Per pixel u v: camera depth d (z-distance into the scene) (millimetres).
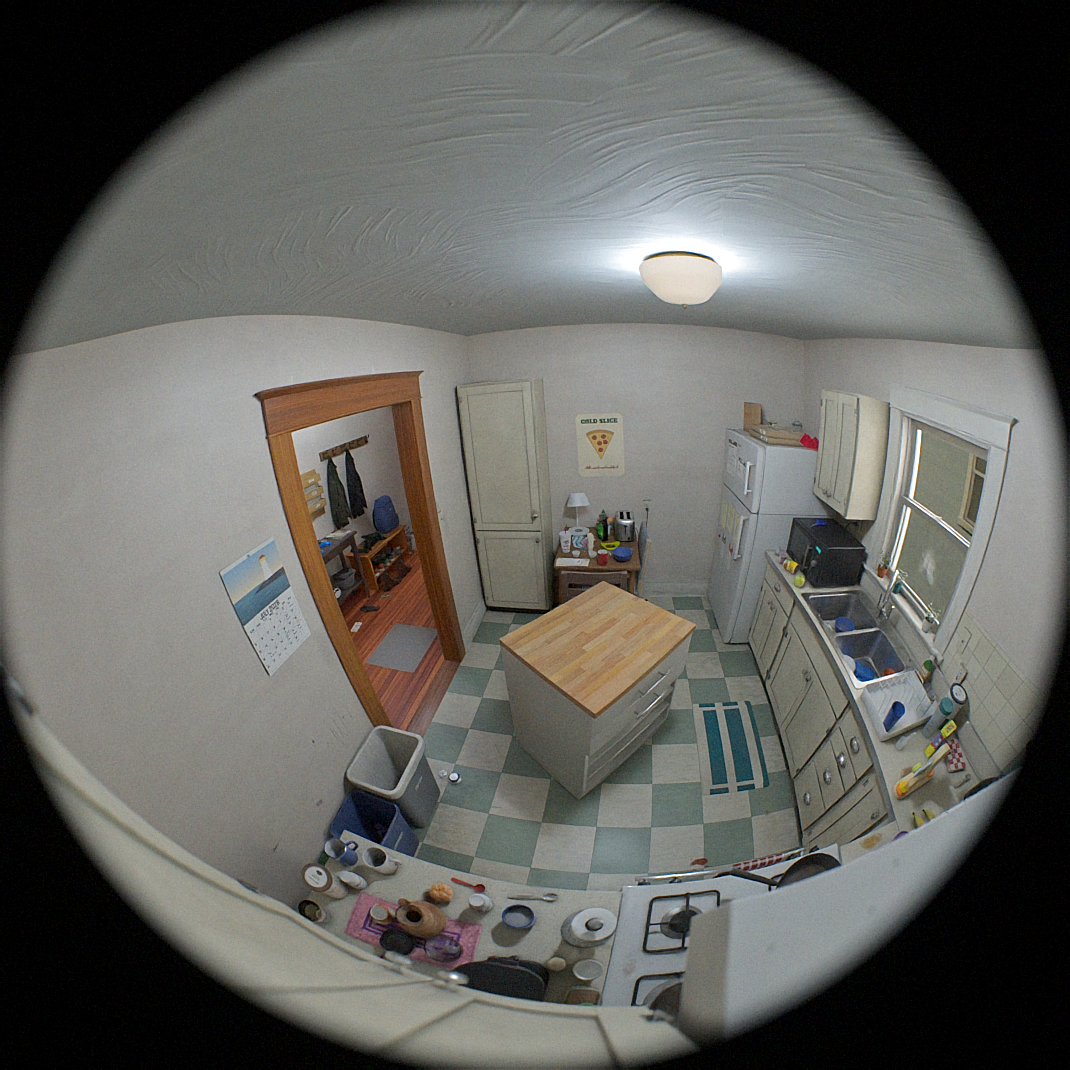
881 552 1534
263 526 1104
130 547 548
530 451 2778
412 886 669
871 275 509
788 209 393
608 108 225
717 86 118
